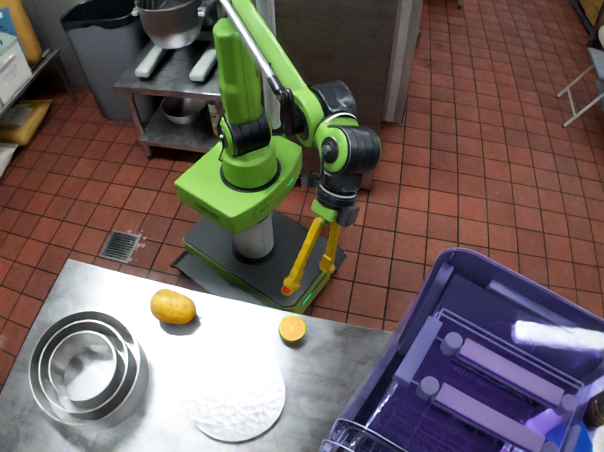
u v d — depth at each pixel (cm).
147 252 217.2
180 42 196.7
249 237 167.9
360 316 187.8
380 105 177.5
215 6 219.8
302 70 175.0
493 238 205.6
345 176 70.6
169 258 214.1
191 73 202.6
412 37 214.7
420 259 202.4
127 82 213.5
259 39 80.8
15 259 220.7
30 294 206.2
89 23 223.2
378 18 147.8
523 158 236.6
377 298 192.3
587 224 204.3
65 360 89.3
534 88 276.7
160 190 242.1
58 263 216.9
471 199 221.5
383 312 187.9
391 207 222.6
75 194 246.0
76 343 90.1
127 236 225.9
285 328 89.9
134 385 80.1
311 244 75.8
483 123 257.2
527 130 250.9
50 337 90.0
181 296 92.8
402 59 226.7
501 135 249.4
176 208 233.3
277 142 154.6
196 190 143.7
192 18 189.2
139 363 82.9
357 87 173.9
